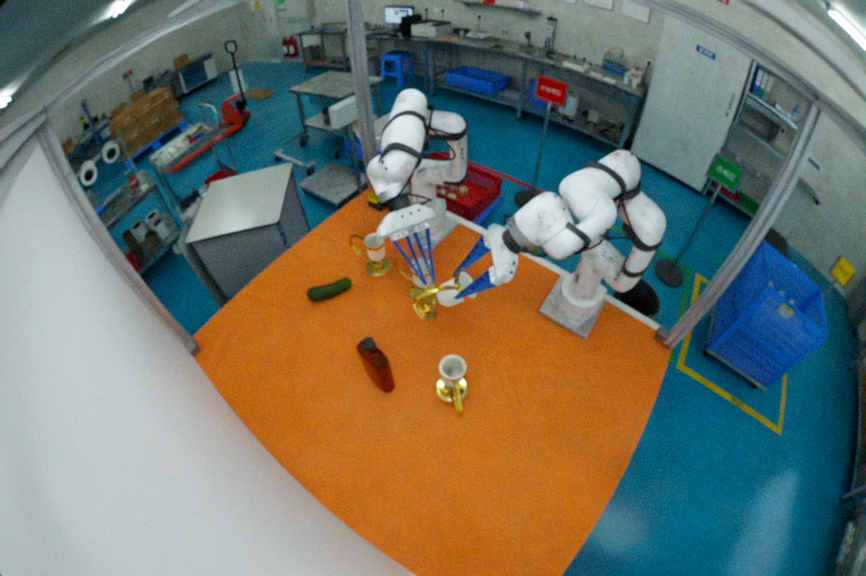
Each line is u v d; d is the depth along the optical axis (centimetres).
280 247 136.7
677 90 229.2
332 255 122.4
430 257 81.3
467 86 364.6
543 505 73.1
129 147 336.6
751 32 147.6
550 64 276.7
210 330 103.3
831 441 115.5
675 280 215.8
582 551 121.5
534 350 99.8
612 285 82.7
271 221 124.4
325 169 279.4
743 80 171.4
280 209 128.5
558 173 290.1
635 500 133.9
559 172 291.2
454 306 109.2
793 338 117.3
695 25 37.4
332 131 301.3
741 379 167.0
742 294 148.8
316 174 275.5
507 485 77.0
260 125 369.9
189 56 510.4
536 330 103.8
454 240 126.0
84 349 22.8
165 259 235.4
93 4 111.4
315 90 274.0
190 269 227.6
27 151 20.9
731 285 170.4
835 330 178.2
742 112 196.9
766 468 125.4
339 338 102.6
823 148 156.3
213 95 494.0
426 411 89.5
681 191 287.5
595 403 89.0
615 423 84.9
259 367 96.1
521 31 320.9
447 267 118.5
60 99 29.2
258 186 139.3
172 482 22.5
